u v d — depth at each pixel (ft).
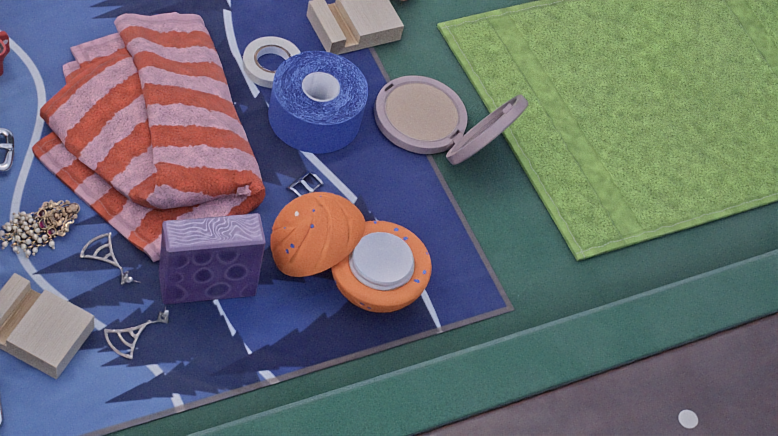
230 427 2.956
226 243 3.090
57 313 3.118
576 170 3.668
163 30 3.640
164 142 3.340
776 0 4.176
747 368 3.258
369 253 3.342
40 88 3.535
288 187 3.474
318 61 3.577
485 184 3.609
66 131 3.409
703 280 3.382
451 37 3.857
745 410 3.192
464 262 3.457
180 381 3.144
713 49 4.009
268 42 3.711
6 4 3.671
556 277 3.484
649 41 3.982
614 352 3.224
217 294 3.255
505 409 3.090
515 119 3.450
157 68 3.477
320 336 3.271
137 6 3.743
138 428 3.067
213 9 3.782
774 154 3.822
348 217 3.253
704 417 3.163
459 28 3.882
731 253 3.620
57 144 3.431
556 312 3.425
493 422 3.066
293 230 3.235
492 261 3.478
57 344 3.075
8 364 3.093
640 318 3.289
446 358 3.144
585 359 3.200
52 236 3.281
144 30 3.601
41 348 3.063
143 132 3.409
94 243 3.307
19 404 3.044
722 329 3.318
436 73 3.793
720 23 4.075
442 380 3.106
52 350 3.065
